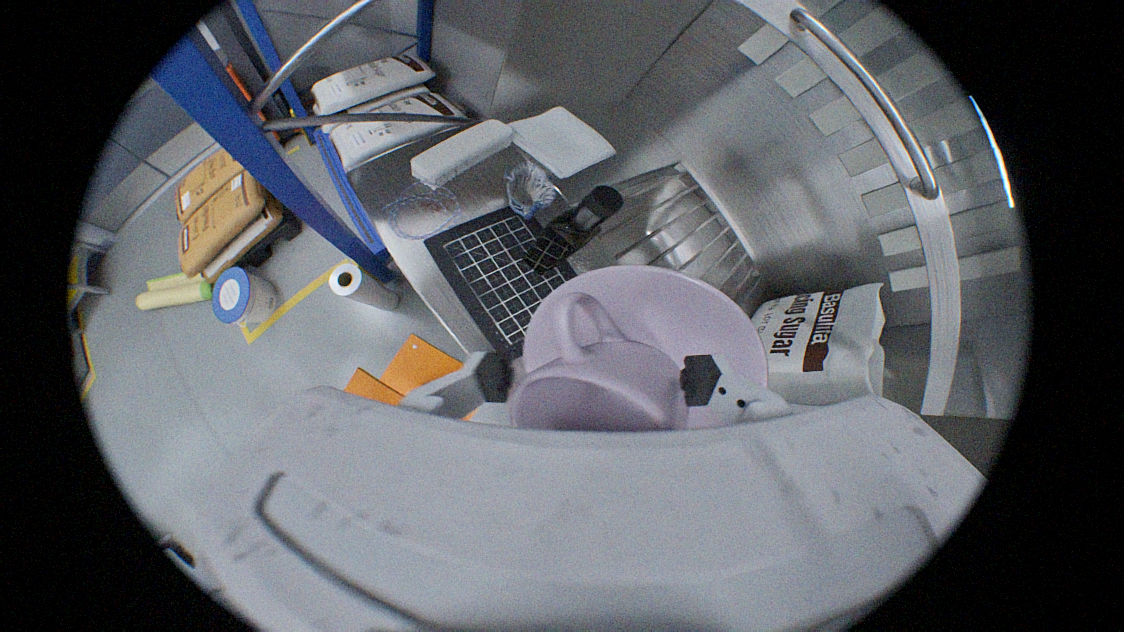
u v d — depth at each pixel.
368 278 0.726
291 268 0.947
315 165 1.021
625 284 0.133
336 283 0.625
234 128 0.111
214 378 0.653
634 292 0.134
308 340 0.942
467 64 0.819
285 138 0.931
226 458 0.555
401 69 0.717
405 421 0.056
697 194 0.663
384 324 1.087
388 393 0.448
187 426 0.466
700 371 0.081
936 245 0.057
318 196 0.396
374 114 0.300
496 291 0.385
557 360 0.106
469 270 0.378
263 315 0.807
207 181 0.457
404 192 0.364
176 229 0.567
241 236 0.649
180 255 0.403
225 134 0.106
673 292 0.121
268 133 0.177
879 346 0.291
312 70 0.773
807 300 0.425
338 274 0.629
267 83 0.103
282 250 0.932
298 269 0.962
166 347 0.492
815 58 0.053
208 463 0.470
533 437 0.052
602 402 0.155
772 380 0.393
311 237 1.001
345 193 0.954
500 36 0.573
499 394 0.095
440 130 0.936
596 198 0.208
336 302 1.020
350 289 0.638
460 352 1.177
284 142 0.930
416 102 0.856
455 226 0.380
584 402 0.152
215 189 0.501
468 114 1.176
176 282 0.569
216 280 0.620
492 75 0.805
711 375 0.078
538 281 0.406
